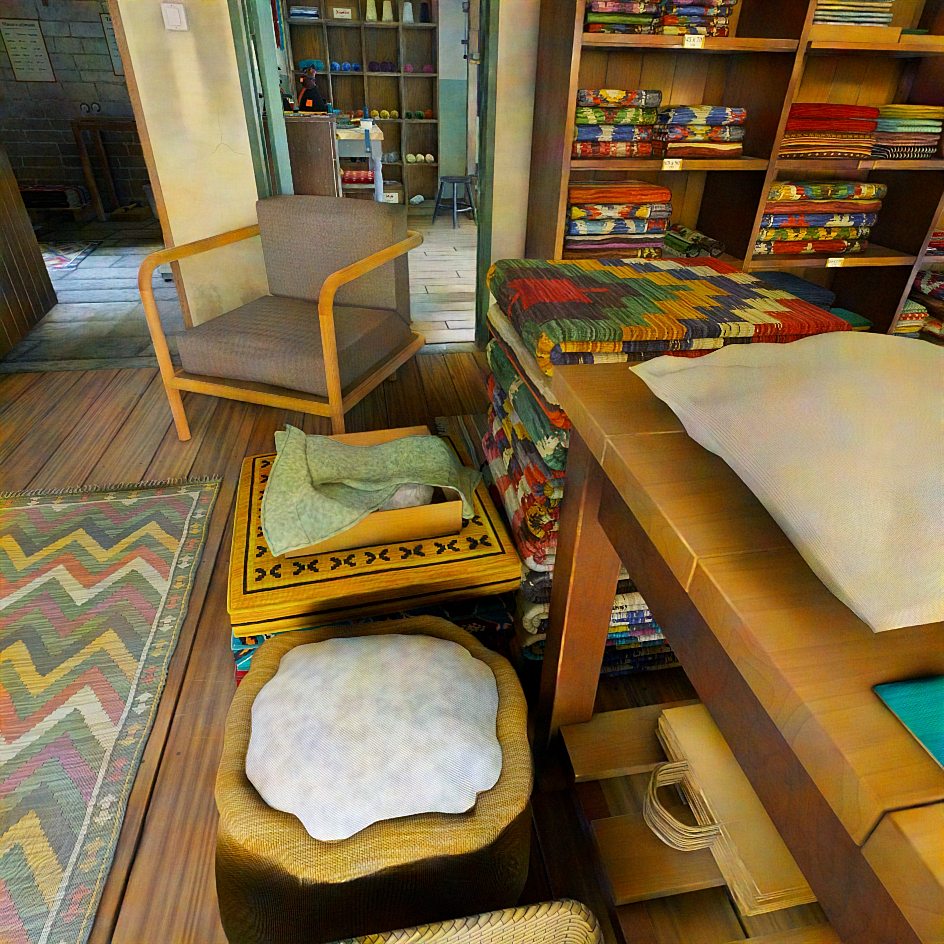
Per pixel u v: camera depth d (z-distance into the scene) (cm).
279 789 63.9
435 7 519.4
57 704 121.2
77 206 540.7
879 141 239.0
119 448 207.5
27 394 241.9
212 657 132.4
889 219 265.7
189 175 231.6
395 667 74.3
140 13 204.7
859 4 210.0
